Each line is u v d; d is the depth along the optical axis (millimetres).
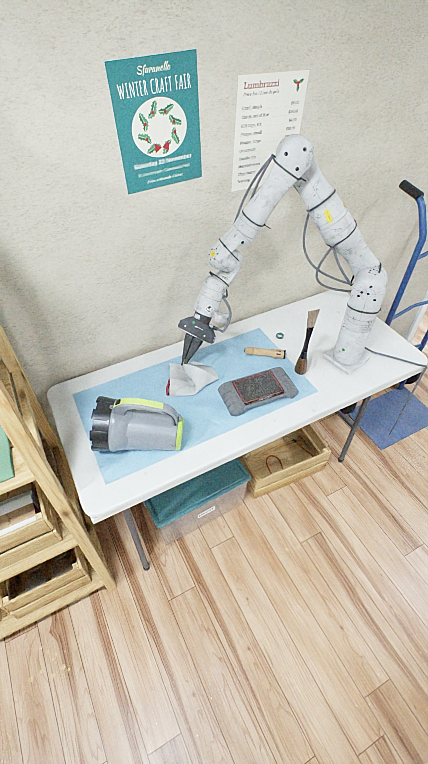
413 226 1716
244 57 980
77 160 958
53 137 905
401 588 1600
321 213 1080
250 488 1856
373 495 1866
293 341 1477
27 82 822
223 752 1280
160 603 1566
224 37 933
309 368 1384
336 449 2033
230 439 1190
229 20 916
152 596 1583
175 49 904
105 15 811
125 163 1011
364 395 1336
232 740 1299
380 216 1579
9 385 1121
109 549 1704
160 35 874
